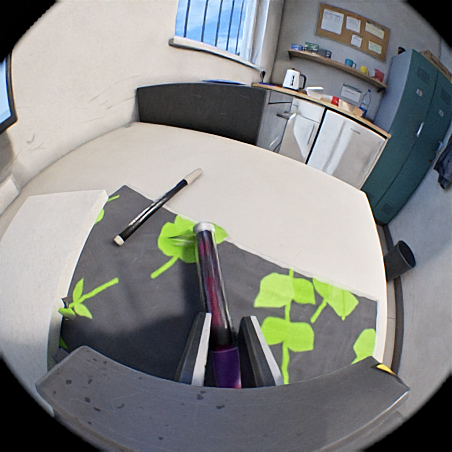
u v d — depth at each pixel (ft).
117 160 0.742
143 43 0.847
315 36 2.552
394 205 3.468
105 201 0.499
